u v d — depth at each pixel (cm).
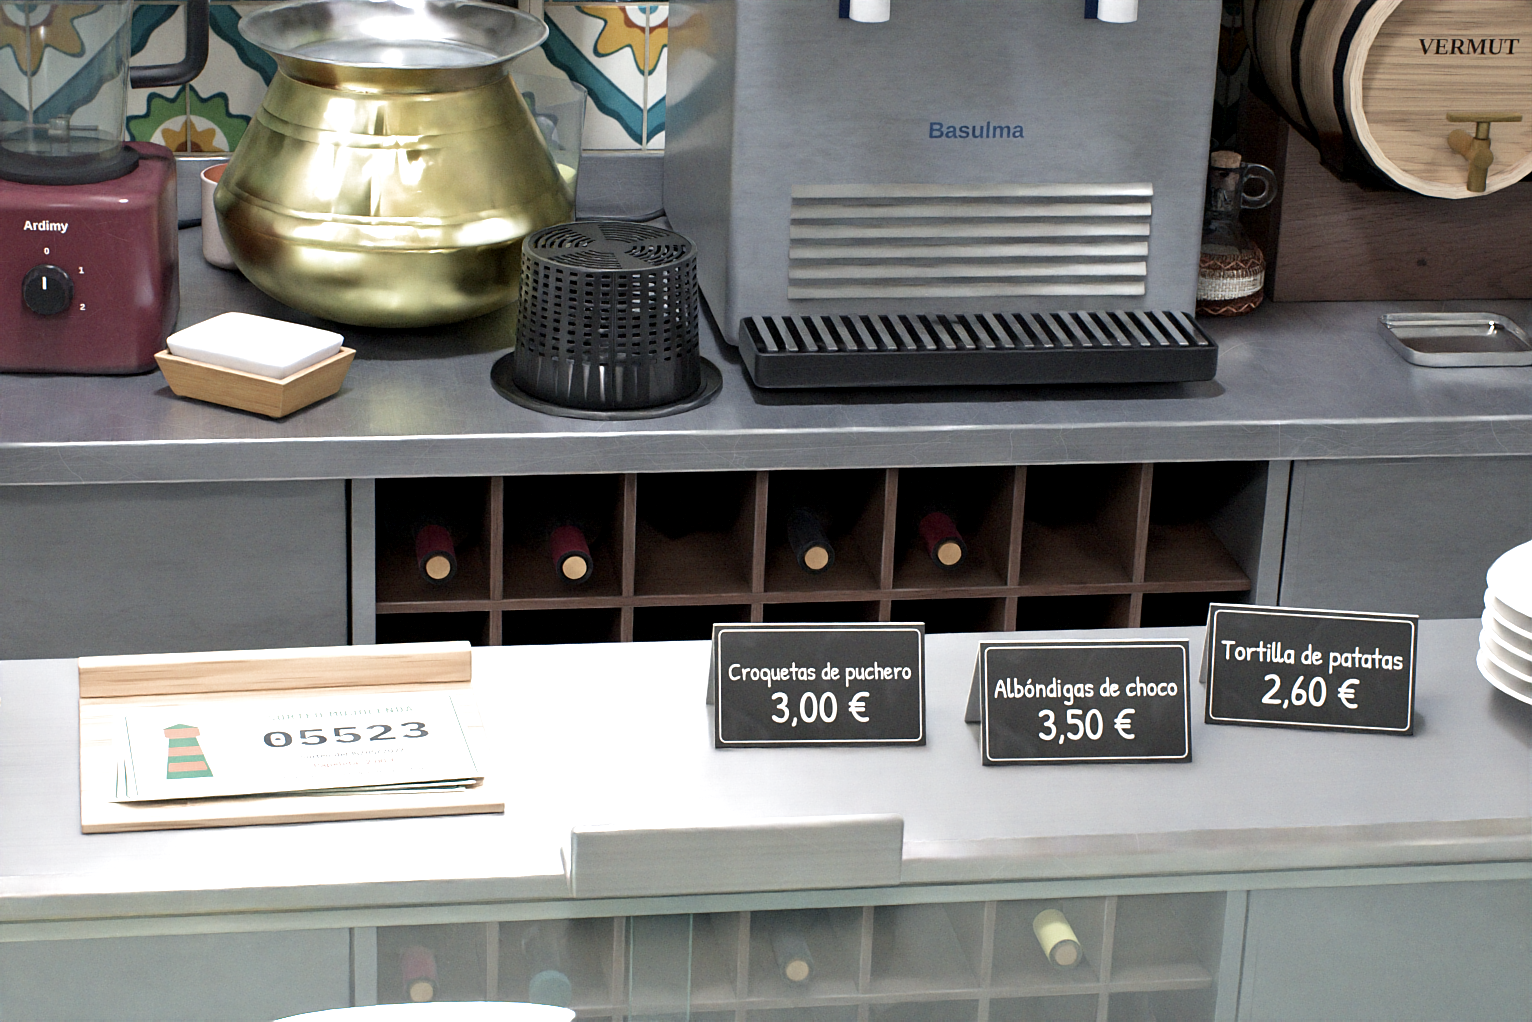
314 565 267.0
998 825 106.6
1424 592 281.9
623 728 112.2
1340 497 277.5
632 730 112.1
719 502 290.0
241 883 100.3
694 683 115.8
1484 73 287.7
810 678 111.6
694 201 292.4
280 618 268.2
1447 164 290.2
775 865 100.7
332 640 269.6
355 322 277.0
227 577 266.2
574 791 107.6
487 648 117.9
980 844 104.6
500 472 262.0
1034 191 276.3
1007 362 270.9
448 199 271.3
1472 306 301.8
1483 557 281.6
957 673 117.5
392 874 101.2
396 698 112.0
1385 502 278.3
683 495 293.5
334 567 267.4
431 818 105.5
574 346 265.1
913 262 277.2
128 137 308.7
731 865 100.5
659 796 107.5
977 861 103.8
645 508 290.3
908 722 111.8
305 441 258.6
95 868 101.5
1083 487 293.8
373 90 270.7
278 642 268.9
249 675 112.6
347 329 283.5
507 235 273.7
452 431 261.2
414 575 274.2
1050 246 278.5
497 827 105.1
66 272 265.8
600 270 263.0
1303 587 279.9
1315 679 114.3
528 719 112.6
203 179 295.5
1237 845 105.3
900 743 111.7
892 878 101.5
